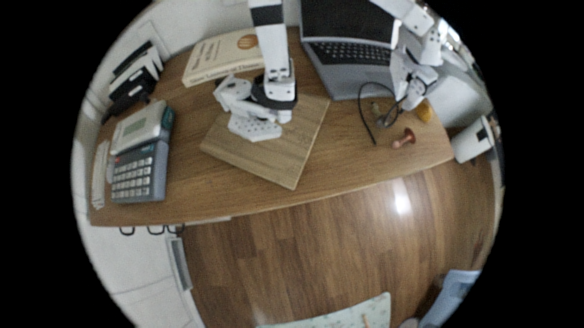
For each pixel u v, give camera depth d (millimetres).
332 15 277
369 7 242
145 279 481
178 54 373
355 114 291
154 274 570
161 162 241
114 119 313
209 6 247
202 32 333
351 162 264
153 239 685
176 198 247
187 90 316
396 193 992
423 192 989
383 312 741
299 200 247
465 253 783
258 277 857
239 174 258
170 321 456
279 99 185
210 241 914
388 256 874
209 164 263
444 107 686
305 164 263
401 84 180
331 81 294
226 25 340
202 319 732
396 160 265
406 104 196
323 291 827
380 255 880
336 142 273
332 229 938
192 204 244
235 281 844
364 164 263
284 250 906
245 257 892
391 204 972
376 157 266
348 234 928
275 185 254
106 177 253
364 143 273
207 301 788
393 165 262
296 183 246
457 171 1035
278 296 820
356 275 850
